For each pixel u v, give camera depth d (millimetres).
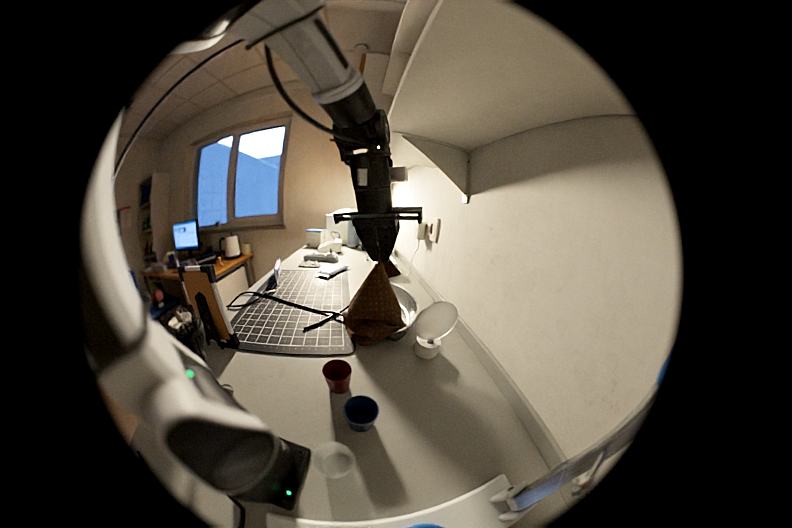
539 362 159
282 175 1344
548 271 167
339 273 649
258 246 1466
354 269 713
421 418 173
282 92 82
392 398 205
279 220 1520
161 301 698
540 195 167
